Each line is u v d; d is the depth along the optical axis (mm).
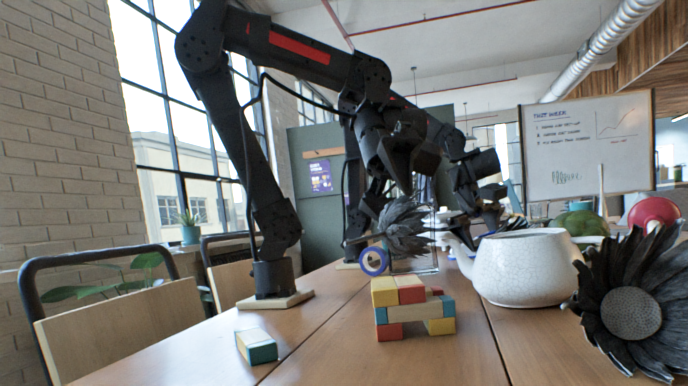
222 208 3348
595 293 289
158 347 427
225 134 548
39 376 1701
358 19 4192
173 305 895
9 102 1671
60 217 1850
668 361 254
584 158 3841
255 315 536
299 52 569
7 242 1622
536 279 404
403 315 366
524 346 321
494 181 7887
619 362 250
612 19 4276
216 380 314
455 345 339
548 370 271
